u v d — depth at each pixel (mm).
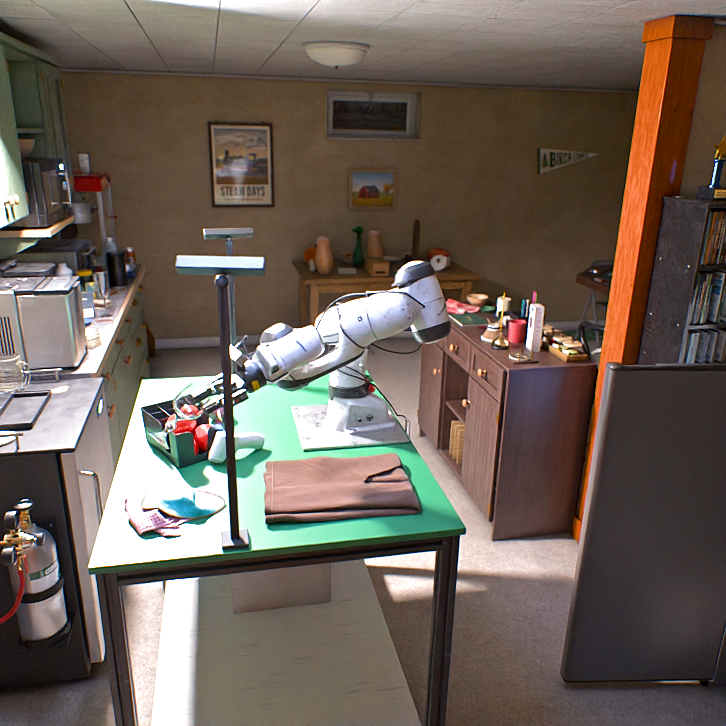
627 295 2645
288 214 5577
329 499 1647
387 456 1845
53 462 1979
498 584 2808
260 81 5194
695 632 2207
